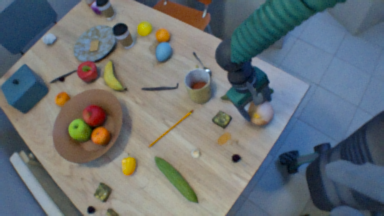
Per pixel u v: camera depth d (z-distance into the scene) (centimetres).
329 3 31.6
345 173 18.9
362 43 166.0
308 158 114.6
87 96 84.9
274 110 77.1
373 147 63.5
